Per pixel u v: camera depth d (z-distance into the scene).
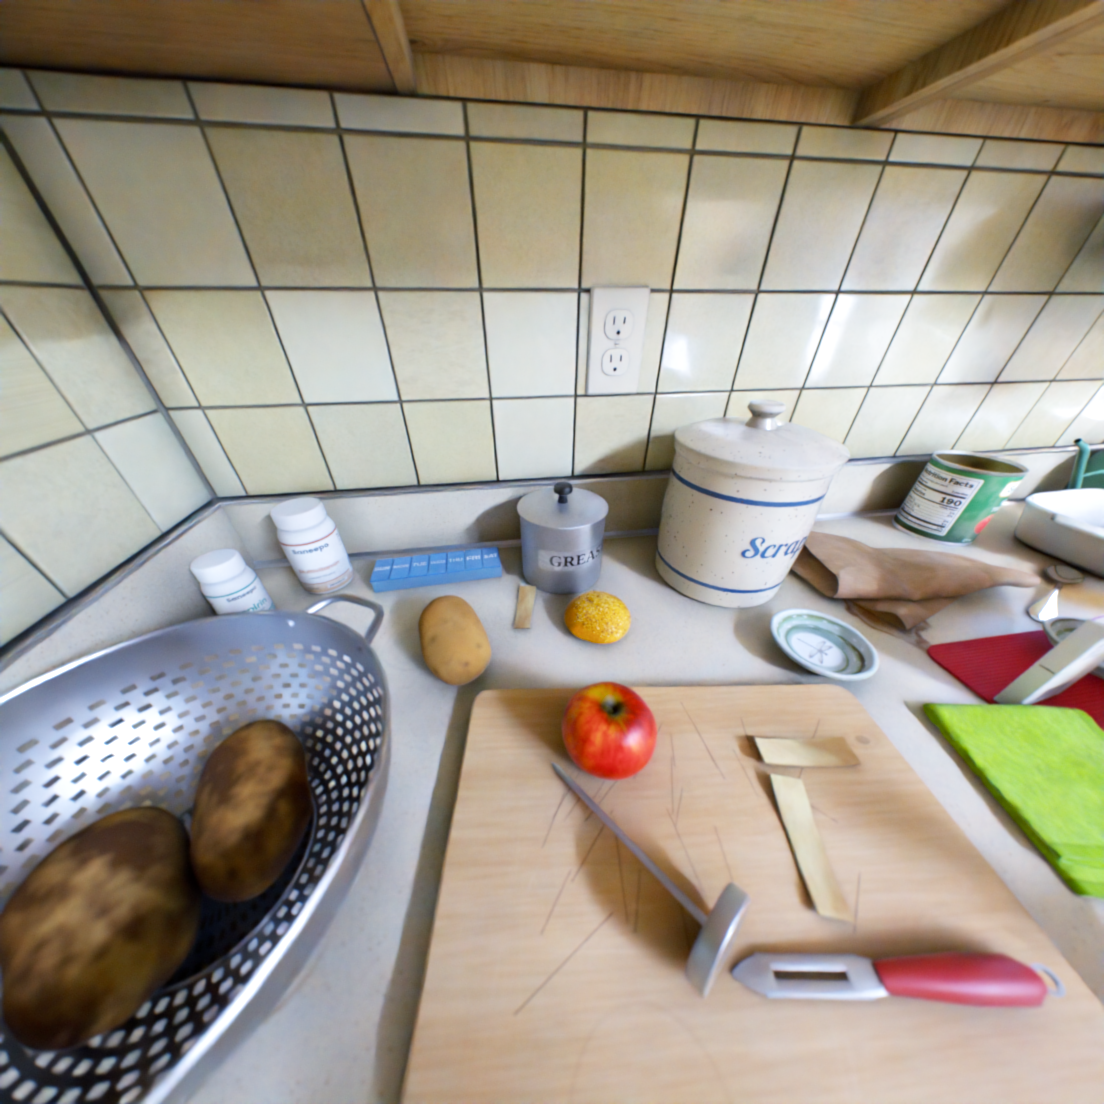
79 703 0.230
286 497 0.476
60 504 0.304
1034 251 0.455
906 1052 0.169
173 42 0.250
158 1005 0.181
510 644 0.399
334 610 0.444
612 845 0.235
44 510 0.293
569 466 0.521
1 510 0.268
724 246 0.402
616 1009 0.180
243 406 0.421
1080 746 0.293
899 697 0.344
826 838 0.238
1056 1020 0.177
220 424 0.424
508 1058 0.168
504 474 0.512
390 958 0.206
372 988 0.197
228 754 0.224
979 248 0.443
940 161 0.389
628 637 0.407
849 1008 0.180
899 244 0.427
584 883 0.219
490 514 0.534
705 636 0.409
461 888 0.217
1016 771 0.280
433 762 0.295
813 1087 0.162
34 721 0.216
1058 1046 0.170
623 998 0.182
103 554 0.333
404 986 0.197
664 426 0.510
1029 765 0.284
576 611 0.400
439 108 0.314
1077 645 0.285
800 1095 0.160
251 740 0.230
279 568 0.516
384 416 0.446
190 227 0.331
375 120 0.312
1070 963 0.204
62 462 0.308
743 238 0.401
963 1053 0.169
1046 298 0.491
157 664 0.253
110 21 0.232
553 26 0.270
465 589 0.477
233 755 0.223
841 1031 0.174
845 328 0.471
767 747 0.280
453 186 0.342
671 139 0.347
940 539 0.565
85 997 0.151
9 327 0.282
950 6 0.252
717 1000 0.182
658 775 0.270
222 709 0.334
